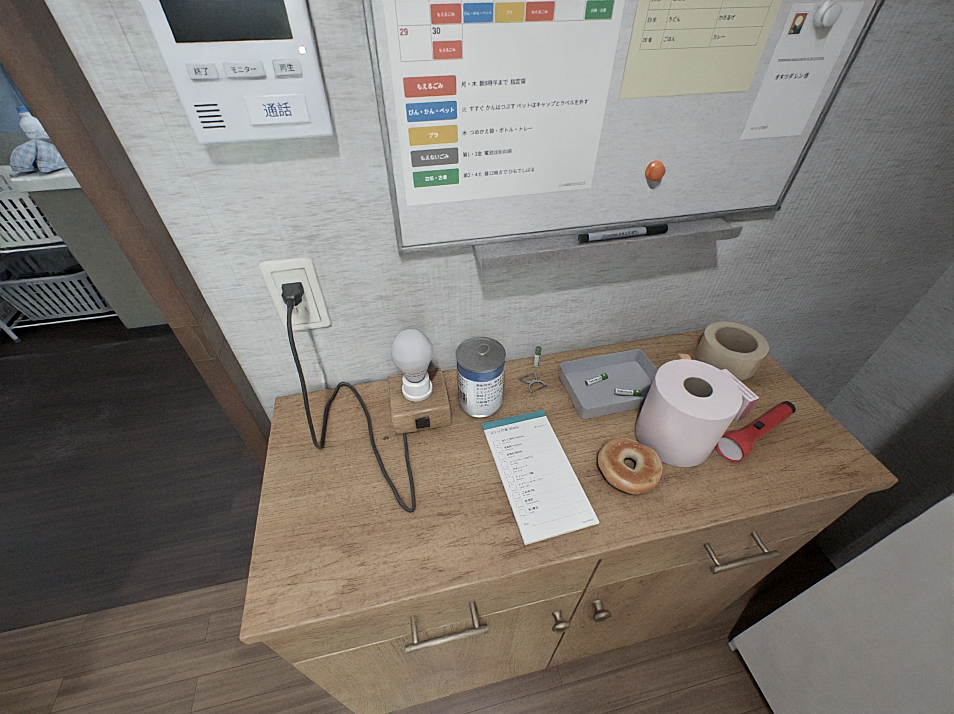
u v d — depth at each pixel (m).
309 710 1.060
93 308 2.058
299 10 0.401
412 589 0.517
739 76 0.543
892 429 1.087
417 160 0.525
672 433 0.600
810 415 0.708
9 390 1.825
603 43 0.485
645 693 1.084
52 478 1.523
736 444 0.627
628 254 0.711
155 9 0.380
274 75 0.429
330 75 0.460
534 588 0.619
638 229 0.630
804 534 0.746
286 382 0.735
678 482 0.620
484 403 0.681
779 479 0.623
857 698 0.788
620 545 0.555
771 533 0.696
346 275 0.624
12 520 1.411
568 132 0.543
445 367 0.796
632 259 0.721
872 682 0.754
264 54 0.417
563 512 0.582
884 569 0.704
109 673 1.114
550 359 0.805
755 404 0.725
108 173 0.433
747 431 0.646
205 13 0.388
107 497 1.470
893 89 0.616
